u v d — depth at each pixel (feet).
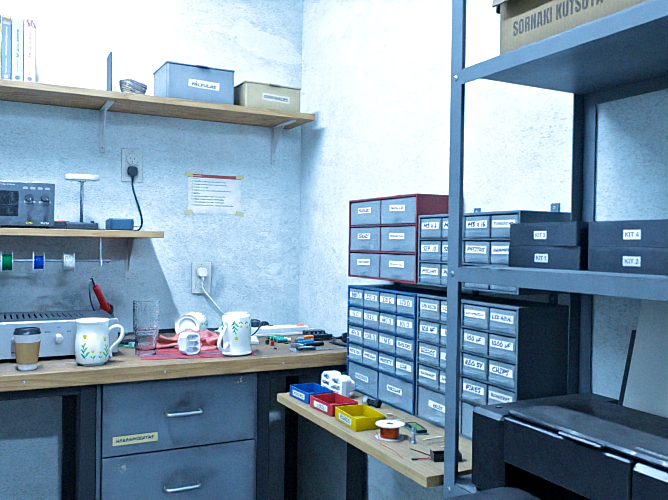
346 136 7.665
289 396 6.150
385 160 6.886
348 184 7.612
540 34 3.572
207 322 7.696
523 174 5.069
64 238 7.513
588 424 3.364
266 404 6.554
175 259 8.094
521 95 5.095
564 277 3.198
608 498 3.010
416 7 6.392
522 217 4.412
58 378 5.505
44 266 6.718
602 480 3.041
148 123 7.915
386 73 6.880
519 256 3.910
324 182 8.175
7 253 7.251
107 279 7.735
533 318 4.474
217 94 7.563
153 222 7.964
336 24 7.914
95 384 5.815
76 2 7.523
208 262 8.256
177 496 6.112
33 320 6.043
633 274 3.127
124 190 7.803
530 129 5.006
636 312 4.162
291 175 8.776
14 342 5.516
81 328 5.756
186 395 6.133
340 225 7.783
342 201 7.742
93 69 7.620
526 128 5.044
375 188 7.065
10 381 5.341
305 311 8.654
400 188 6.624
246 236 8.505
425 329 5.373
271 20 8.605
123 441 5.876
